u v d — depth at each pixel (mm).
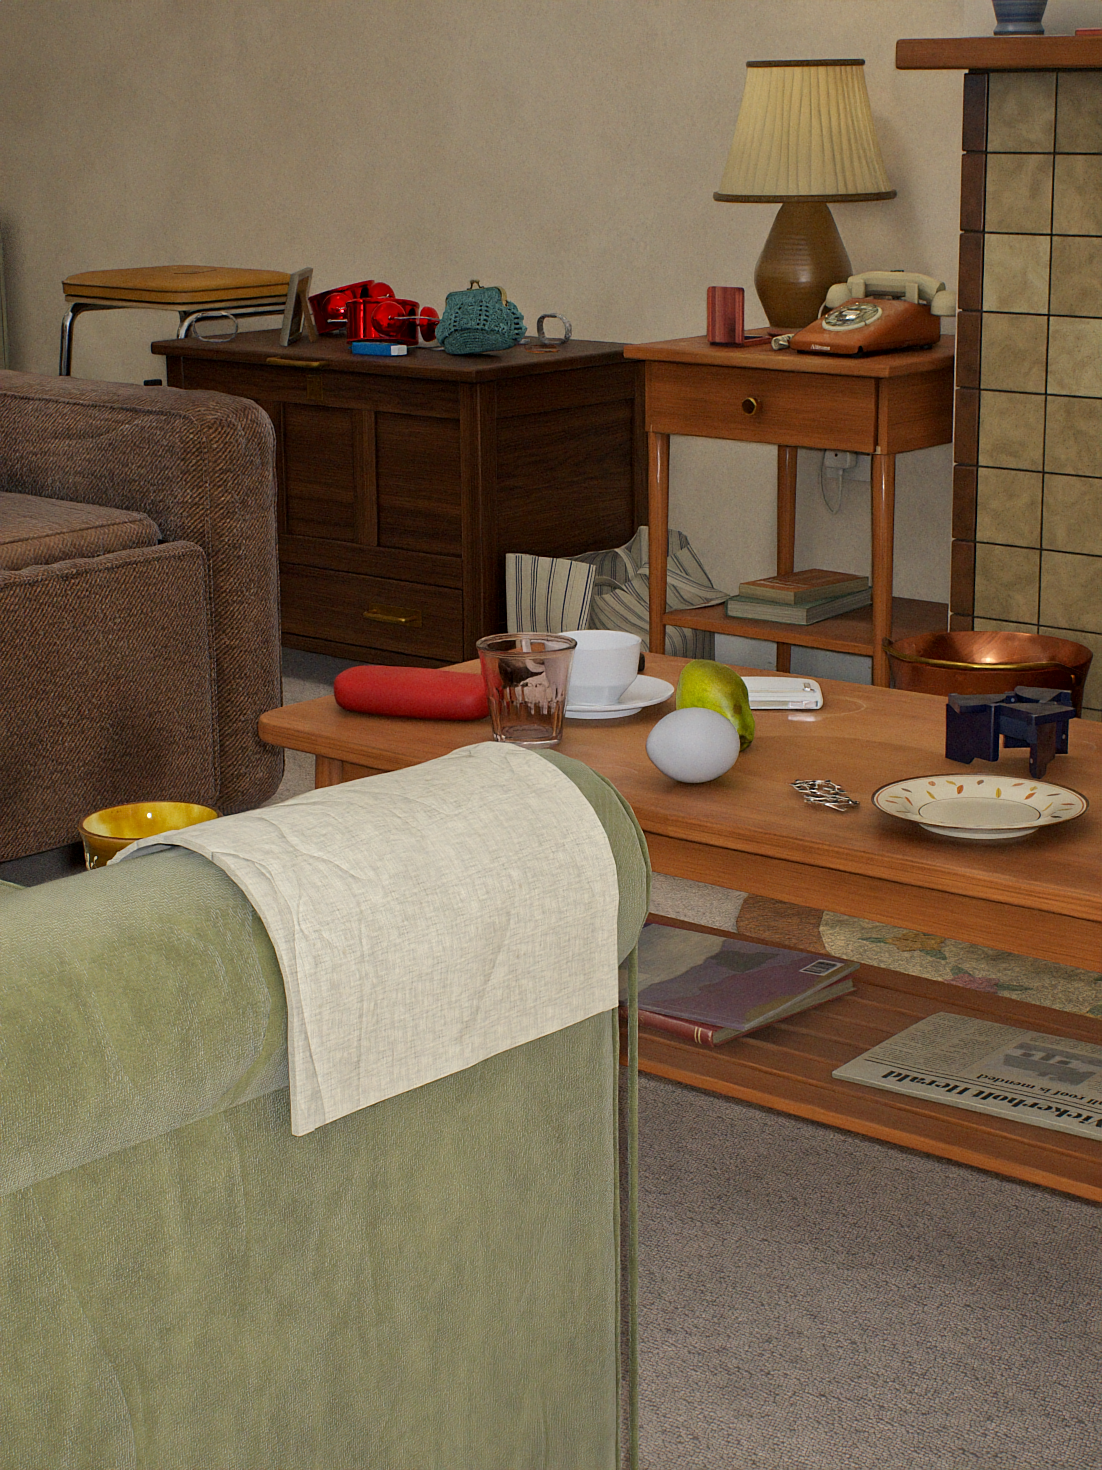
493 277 4944
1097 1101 2294
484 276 4957
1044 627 3834
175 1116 1386
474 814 1554
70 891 1393
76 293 5090
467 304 4465
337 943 1445
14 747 3370
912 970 3176
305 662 4890
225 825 1475
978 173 3770
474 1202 1579
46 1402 1352
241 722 3688
